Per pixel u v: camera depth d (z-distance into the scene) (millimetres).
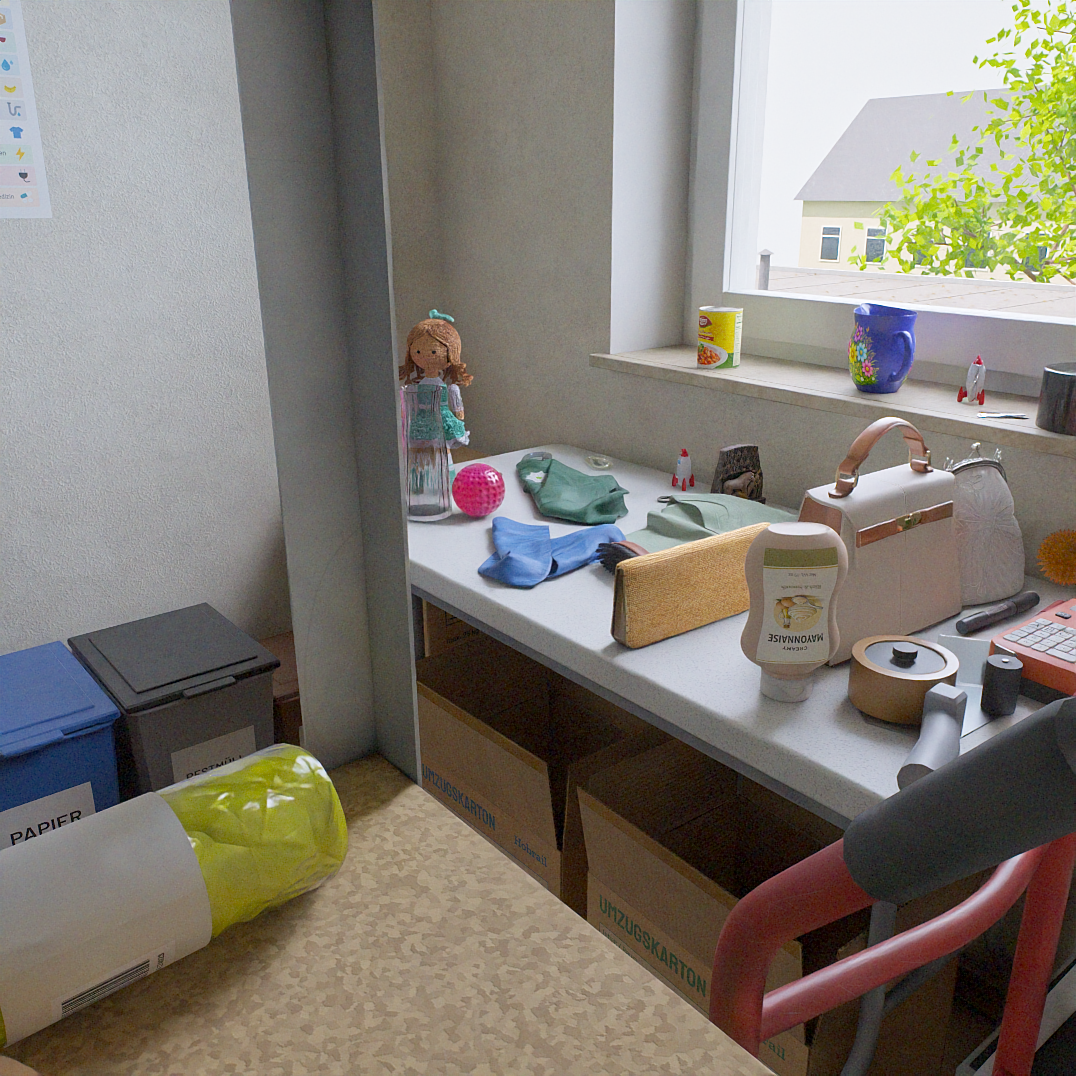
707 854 1616
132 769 1805
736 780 1615
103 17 1758
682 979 1319
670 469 1877
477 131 2104
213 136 1926
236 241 2006
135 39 1799
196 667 1803
